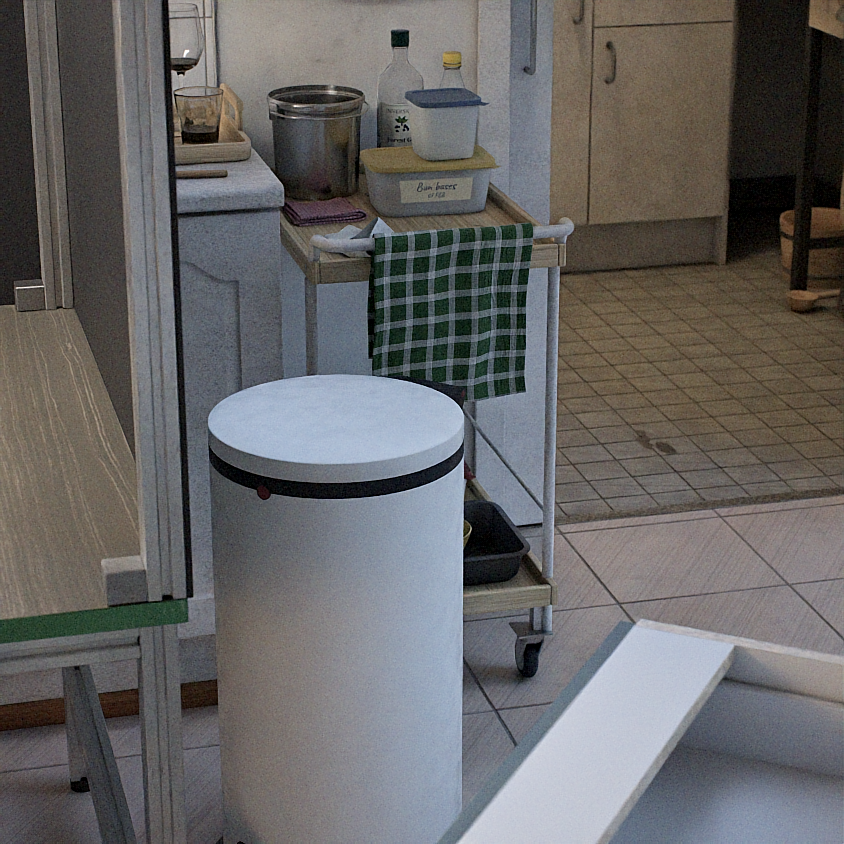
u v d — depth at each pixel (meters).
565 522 4.284
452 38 3.842
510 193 4.014
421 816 2.948
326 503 2.739
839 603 3.936
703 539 4.212
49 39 2.908
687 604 3.932
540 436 4.201
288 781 2.894
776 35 6.430
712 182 5.902
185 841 2.237
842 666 1.902
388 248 3.188
